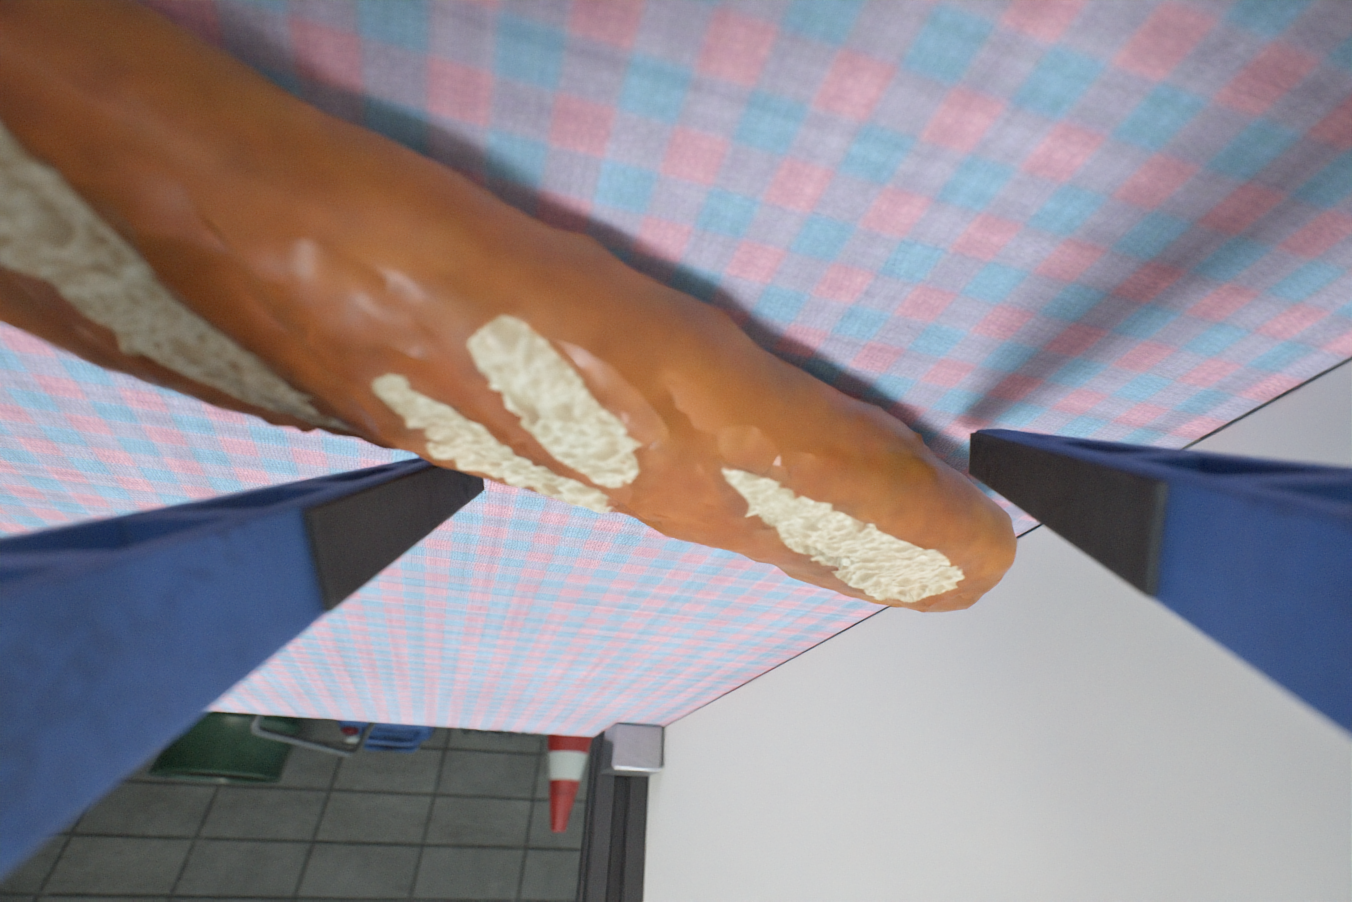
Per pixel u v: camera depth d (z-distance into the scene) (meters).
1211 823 0.100
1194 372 0.101
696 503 0.092
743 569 0.172
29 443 0.126
